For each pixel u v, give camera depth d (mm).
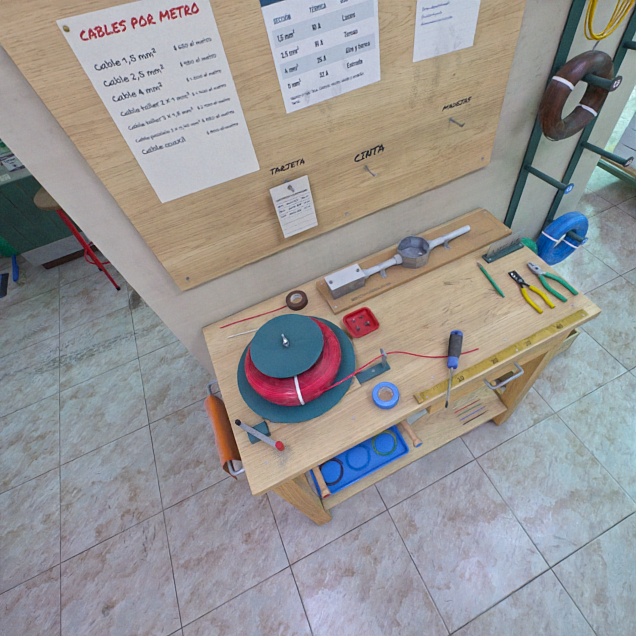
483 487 1512
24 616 1426
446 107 875
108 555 1517
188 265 875
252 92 671
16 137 585
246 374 861
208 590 1411
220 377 962
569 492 1469
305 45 654
